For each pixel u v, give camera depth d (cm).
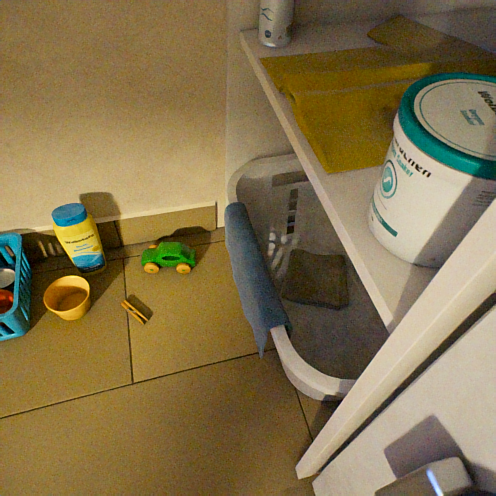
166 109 74.1
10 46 60.4
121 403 75.8
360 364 82.5
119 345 82.7
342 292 91.0
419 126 29.3
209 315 87.9
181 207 94.3
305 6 64.7
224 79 72.6
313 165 45.1
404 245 35.9
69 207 78.9
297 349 83.6
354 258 38.4
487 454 25.2
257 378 79.9
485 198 29.4
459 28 68.2
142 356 81.5
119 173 82.5
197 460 70.6
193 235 101.7
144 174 84.3
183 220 96.9
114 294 89.9
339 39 64.2
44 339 82.8
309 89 51.2
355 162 45.3
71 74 65.3
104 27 61.4
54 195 82.7
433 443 30.6
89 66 65.1
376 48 62.2
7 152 72.9
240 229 70.4
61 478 68.3
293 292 89.3
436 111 30.8
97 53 63.9
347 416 42.5
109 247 97.5
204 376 79.5
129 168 82.2
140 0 59.9
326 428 50.0
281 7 57.4
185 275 94.0
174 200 92.3
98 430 72.8
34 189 80.4
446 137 28.8
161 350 82.4
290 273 91.7
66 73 65.0
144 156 80.8
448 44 63.6
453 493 25.7
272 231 96.1
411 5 69.4
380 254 37.7
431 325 25.9
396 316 33.6
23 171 76.7
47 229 88.4
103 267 92.6
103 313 86.9
